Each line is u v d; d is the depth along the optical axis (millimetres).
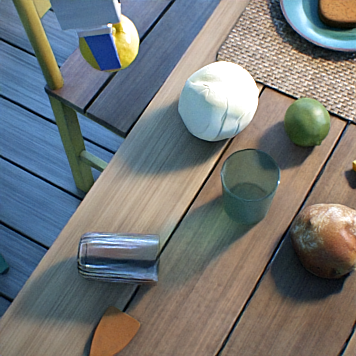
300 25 1216
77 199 1933
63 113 1602
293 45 1215
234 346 1018
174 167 1134
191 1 1623
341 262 1019
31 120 2035
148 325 1034
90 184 1929
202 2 1621
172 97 1185
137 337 1027
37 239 1890
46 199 1936
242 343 1020
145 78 1544
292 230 1053
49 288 1060
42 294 1056
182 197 1113
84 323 1037
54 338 1030
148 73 1549
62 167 1973
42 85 2081
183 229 1091
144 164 1137
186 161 1137
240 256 1072
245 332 1026
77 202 1930
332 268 1025
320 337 1020
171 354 1016
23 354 1022
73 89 1538
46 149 1997
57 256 1079
